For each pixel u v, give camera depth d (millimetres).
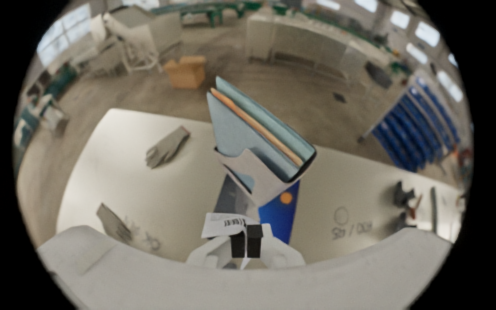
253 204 468
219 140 403
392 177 532
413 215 382
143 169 504
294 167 205
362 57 1658
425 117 806
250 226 83
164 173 504
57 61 1493
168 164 524
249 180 403
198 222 428
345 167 555
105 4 2297
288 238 411
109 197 425
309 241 405
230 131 302
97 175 463
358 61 1760
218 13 3891
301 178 523
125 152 536
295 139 201
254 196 400
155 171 505
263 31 1876
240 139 286
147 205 436
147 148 554
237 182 468
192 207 451
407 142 1062
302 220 444
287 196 486
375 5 7083
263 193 312
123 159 518
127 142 563
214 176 513
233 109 253
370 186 508
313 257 373
